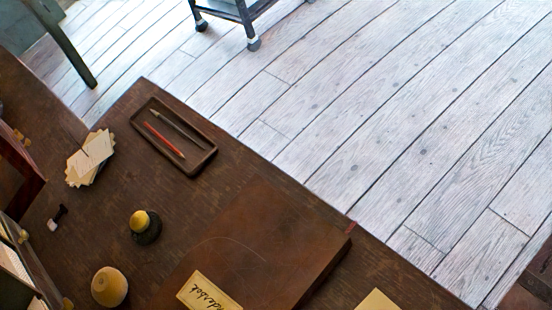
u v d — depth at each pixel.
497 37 2.060
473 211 1.827
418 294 0.756
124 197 0.815
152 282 0.770
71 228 0.804
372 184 1.868
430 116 1.940
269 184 0.776
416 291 0.757
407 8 2.120
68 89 2.115
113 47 2.174
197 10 1.945
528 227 1.809
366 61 2.027
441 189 1.852
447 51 2.036
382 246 0.776
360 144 1.911
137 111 0.851
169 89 2.035
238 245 0.750
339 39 2.071
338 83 1.997
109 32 2.226
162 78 2.059
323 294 0.758
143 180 0.822
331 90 1.987
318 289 0.761
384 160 1.889
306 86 1.997
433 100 1.962
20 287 0.595
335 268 0.769
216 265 0.742
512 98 1.963
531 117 1.935
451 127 1.926
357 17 2.110
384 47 2.048
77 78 2.132
